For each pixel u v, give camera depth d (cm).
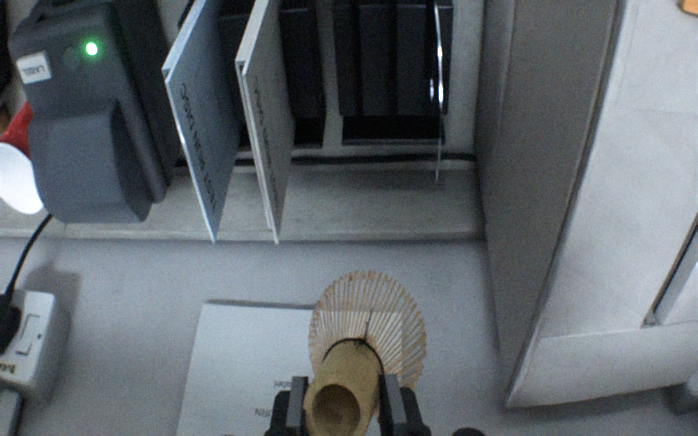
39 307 41.1
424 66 40.2
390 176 51.9
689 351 28.8
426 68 42.7
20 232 50.5
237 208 50.4
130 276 48.1
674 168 18.7
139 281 47.7
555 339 27.1
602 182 19.4
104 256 49.7
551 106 23.6
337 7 37.1
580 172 19.9
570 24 20.1
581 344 27.5
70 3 34.0
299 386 19.1
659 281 23.7
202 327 43.4
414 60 39.8
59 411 39.0
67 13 34.3
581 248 22.1
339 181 51.8
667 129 17.4
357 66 44.1
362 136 45.6
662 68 15.6
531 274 27.7
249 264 48.5
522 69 28.8
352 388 17.4
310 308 45.4
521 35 28.6
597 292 24.3
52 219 51.0
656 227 21.0
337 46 39.2
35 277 48.3
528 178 28.3
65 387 40.5
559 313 25.5
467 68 44.4
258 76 32.2
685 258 23.4
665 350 28.5
